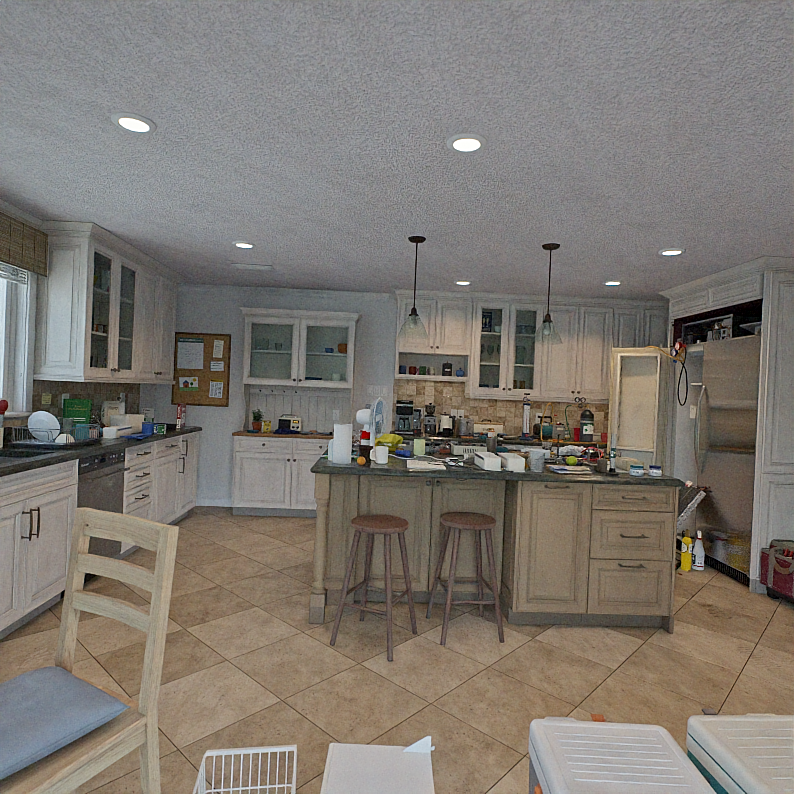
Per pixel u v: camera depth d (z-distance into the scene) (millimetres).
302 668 2554
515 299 5581
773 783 1368
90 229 3693
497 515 3346
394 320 5908
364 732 2097
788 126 2023
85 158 2598
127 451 3842
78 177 2849
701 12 1453
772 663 2806
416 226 3442
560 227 3336
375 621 3108
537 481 3078
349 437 3170
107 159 2598
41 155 2585
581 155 2338
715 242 3507
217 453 5851
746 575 3982
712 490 4347
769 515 3859
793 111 1919
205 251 4335
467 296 5607
